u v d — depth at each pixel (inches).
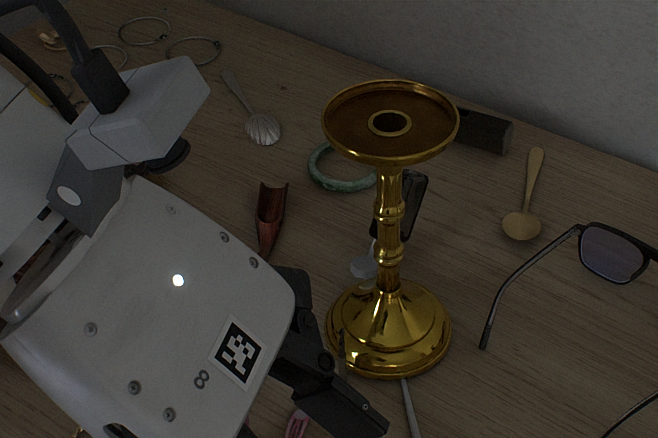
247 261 15.96
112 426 15.06
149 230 14.77
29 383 26.79
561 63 33.78
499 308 28.41
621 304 28.40
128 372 13.76
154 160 11.94
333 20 39.70
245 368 15.13
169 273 14.70
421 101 23.55
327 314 28.08
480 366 26.79
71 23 10.80
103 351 13.63
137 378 13.82
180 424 14.05
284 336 16.10
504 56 35.19
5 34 45.79
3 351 27.70
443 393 26.12
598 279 29.20
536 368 26.68
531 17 33.43
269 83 37.77
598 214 31.42
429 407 25.78
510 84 35.79
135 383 13.86
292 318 16.41
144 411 13.78
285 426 25.45
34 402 26.29
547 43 33.65
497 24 34.53
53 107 36.95
